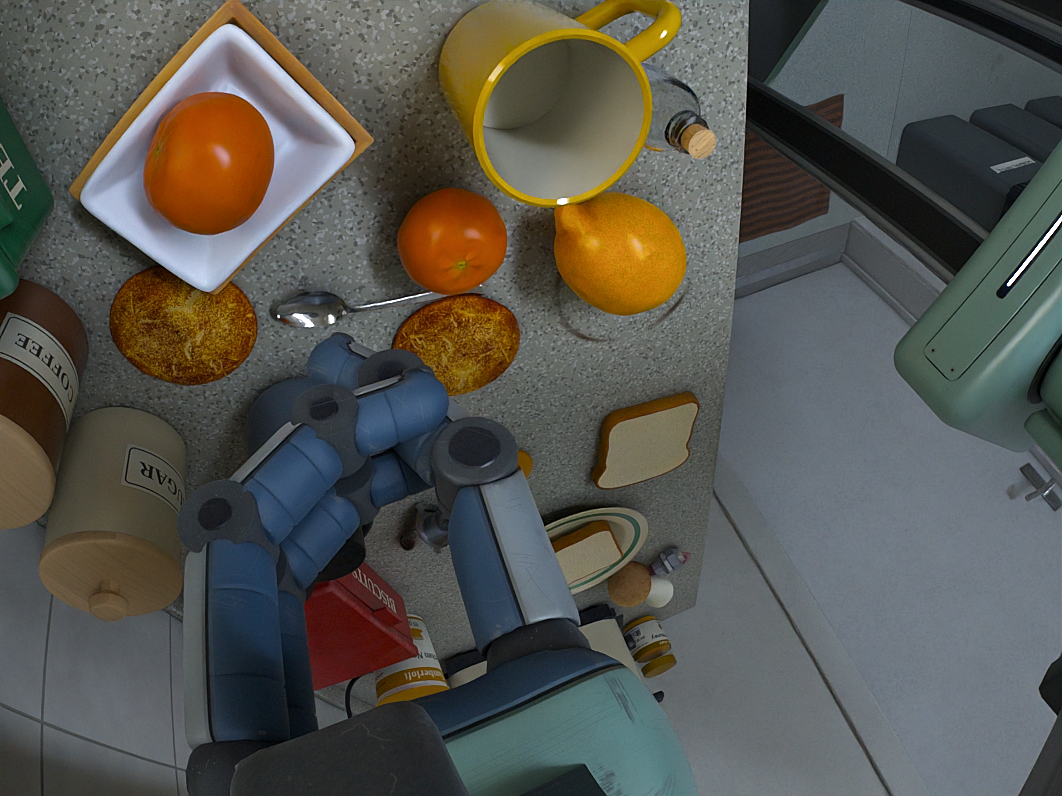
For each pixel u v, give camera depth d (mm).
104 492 304
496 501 128
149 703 398
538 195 265
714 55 335
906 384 1560
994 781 892
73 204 256
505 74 298
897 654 1113
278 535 116
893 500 1346
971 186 1417
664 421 569
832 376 1619
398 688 617
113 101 233
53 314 274
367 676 796
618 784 82
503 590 115
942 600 1165
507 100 309
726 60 340
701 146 264
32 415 234
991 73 1537
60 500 297
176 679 451
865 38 1330
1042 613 1085
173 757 394
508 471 135
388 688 620
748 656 1032
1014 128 1520
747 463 1482
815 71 1365
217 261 276
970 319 373
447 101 281
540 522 132
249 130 215
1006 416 404
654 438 584
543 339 458
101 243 278
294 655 116
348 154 259
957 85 1534
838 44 1323
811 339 1719
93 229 271
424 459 141
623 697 95
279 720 89
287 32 248
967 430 396
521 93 309
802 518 1360
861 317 1748
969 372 371
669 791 86
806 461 1458
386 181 325
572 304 443
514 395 490
